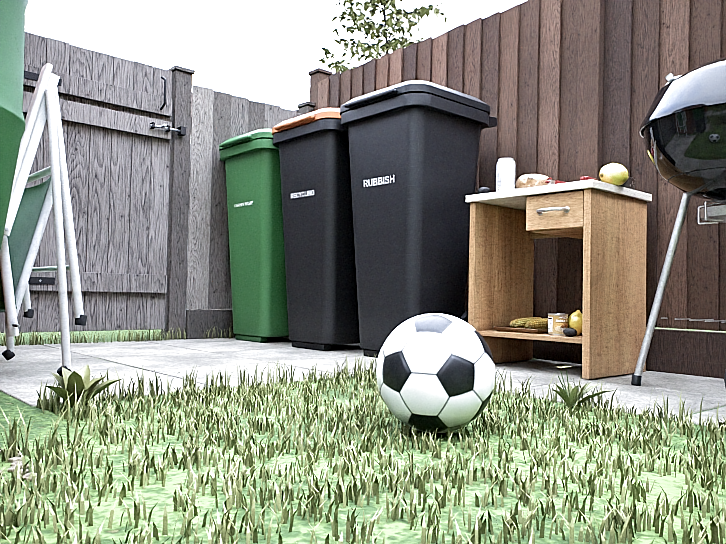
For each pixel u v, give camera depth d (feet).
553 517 2.414
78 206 9.868
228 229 11.457
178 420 4.140
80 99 9.909
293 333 9.642
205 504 2.529
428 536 2.113
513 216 8.185
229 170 10.962
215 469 3.024
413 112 7.754
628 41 7.913
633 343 7.140
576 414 4.523
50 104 5.695
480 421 4.314
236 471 2.703
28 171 5.641
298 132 9.311
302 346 9.515
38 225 5.903
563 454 3.255
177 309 10.827
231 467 2.846
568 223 6.755
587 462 3.286
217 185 11.306
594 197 6.616
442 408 3.584
